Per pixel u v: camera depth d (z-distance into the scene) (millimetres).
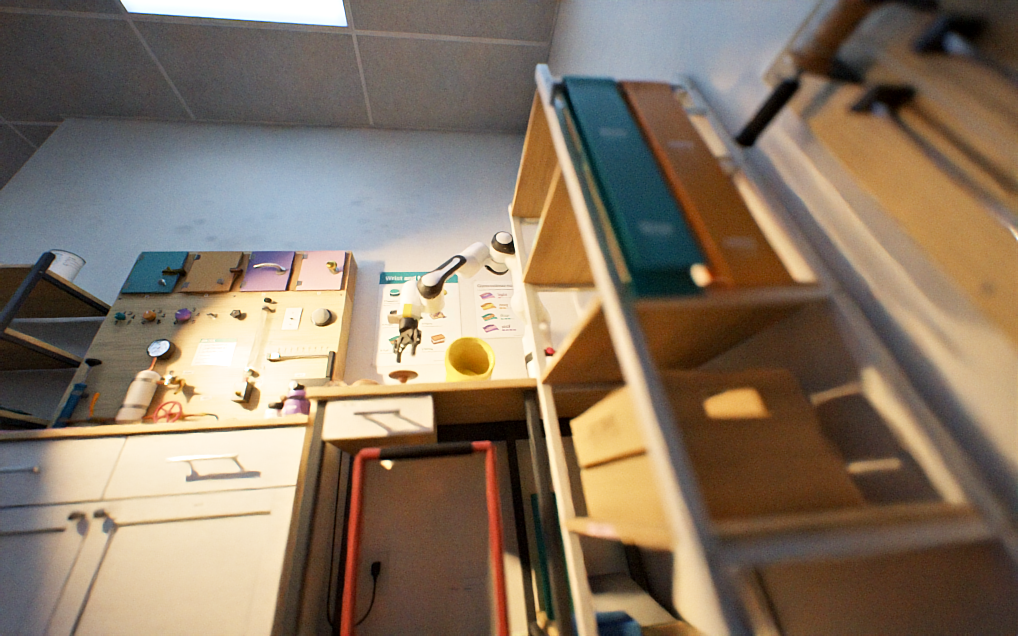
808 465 502
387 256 1873
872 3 462
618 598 1032
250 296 1526
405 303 1265
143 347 1370
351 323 1651
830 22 499
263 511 927
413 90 2242
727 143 784
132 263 1717
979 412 450
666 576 1112
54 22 1815
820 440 524
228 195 2002
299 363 1390
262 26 1892
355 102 2281
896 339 530
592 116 687
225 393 1307
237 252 1620
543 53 2113
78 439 976
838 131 571
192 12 1817
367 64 2093
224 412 1272
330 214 1993
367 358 1568
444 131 2492
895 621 541
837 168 602
